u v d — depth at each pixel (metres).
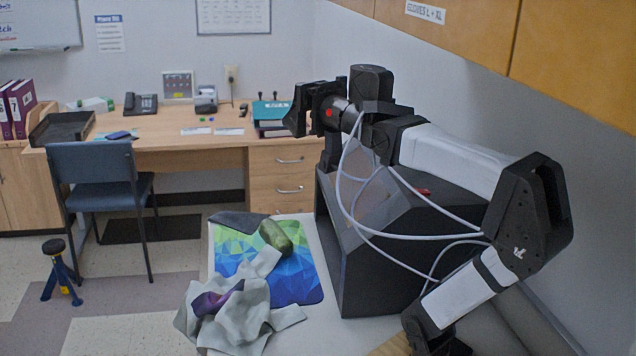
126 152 2.012
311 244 1.149
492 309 0.945
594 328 0.690
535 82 0.340
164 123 2.379
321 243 1.135
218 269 1.038
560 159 0.759
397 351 0.818
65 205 2.093
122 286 2.286
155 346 1.938
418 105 1.335
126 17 2.480
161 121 2.406
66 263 2.366
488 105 0.972
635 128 0.251
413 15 0.553
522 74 0.355
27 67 2.478
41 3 2.337
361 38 1.837
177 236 2.723
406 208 0.819
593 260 0.691
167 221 2.870
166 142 2.142
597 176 0.677
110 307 2.141
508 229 0.531
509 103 0.896
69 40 2.454
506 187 0.517
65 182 2.043
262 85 2.814
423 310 0.697
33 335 1.937
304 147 2.276
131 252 2.555
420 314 0.705
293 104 0.804
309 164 2.323
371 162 1.014
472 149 0.585
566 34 0.302
